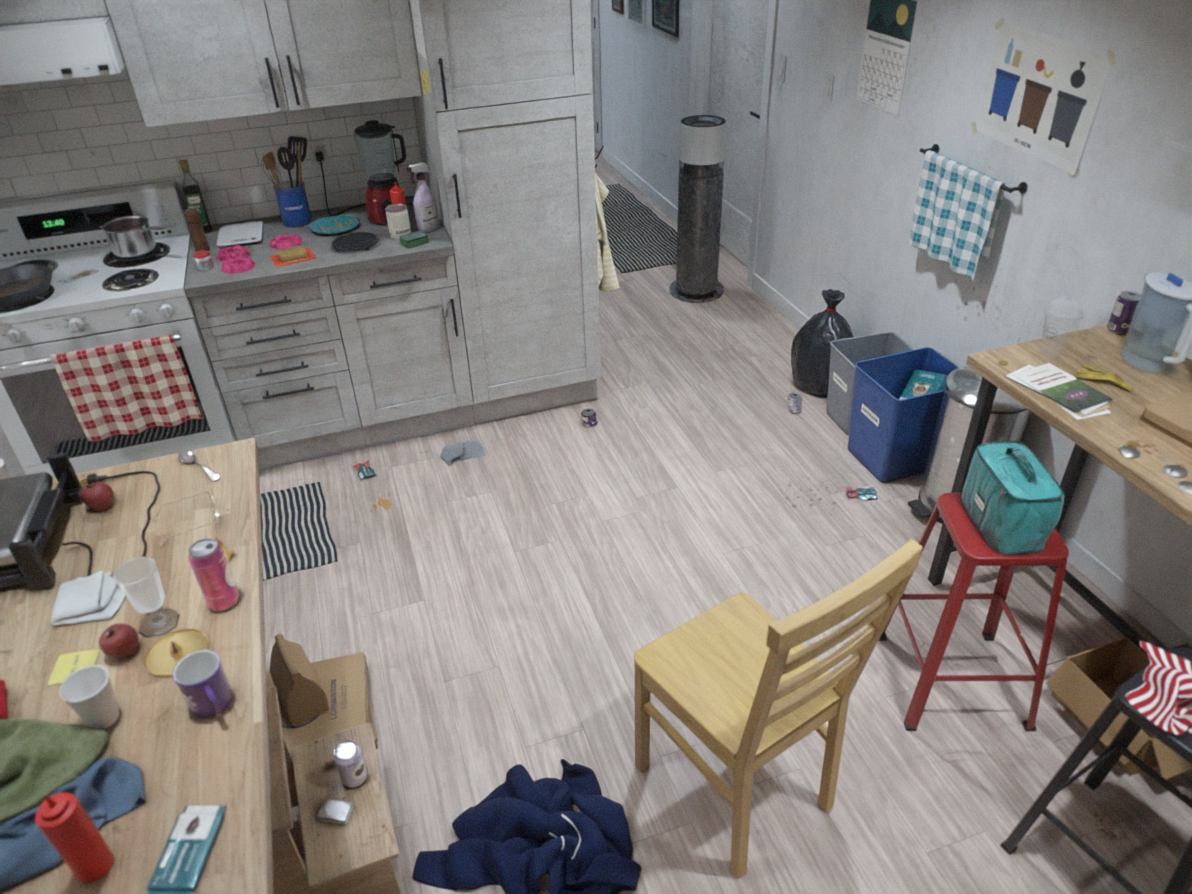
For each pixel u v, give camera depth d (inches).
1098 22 100.35
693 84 203.89
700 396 160.66
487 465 145.36
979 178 119.54
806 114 162.17
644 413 156.64
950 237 128.58
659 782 96.21
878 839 90.01
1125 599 113.93
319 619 117.98
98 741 59.43
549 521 133.09
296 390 136.15
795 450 145.95
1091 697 96.91
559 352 150.26
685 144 174.88
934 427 133.81
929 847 89.13
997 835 89.93
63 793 50.46
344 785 86.22
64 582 73.97
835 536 128.17
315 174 142.89
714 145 173.56
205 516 80.59
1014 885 85.69
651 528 130.98
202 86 119.86
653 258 211.89
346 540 131.05
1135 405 90.44
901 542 126.64
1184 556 104.54
